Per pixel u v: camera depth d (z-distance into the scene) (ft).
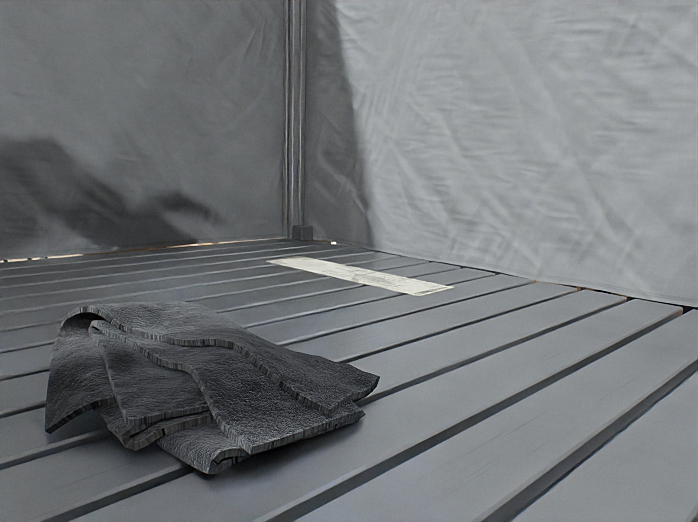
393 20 2.812
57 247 2.606
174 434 0.875
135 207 2.846
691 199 1.886
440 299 1.936
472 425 1.043
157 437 0.871
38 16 2.421
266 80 3.257
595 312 1.862
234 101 3.140
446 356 1.347
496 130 2.431
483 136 2.473
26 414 0.986
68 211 2.617
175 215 3.006
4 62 2.366
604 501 0.768
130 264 2.464
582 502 0.765
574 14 2.110
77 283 2.043
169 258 2.624
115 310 1.205
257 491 0.771
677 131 1.901
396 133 2.862
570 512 0.741
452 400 1.091
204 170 3.089
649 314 1.801
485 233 2.527
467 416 1.029
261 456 0.864
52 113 2.512
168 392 0.925
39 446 0.877
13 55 2.383
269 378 0.996
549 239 2.261
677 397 1.134
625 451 0.908
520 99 2.333
